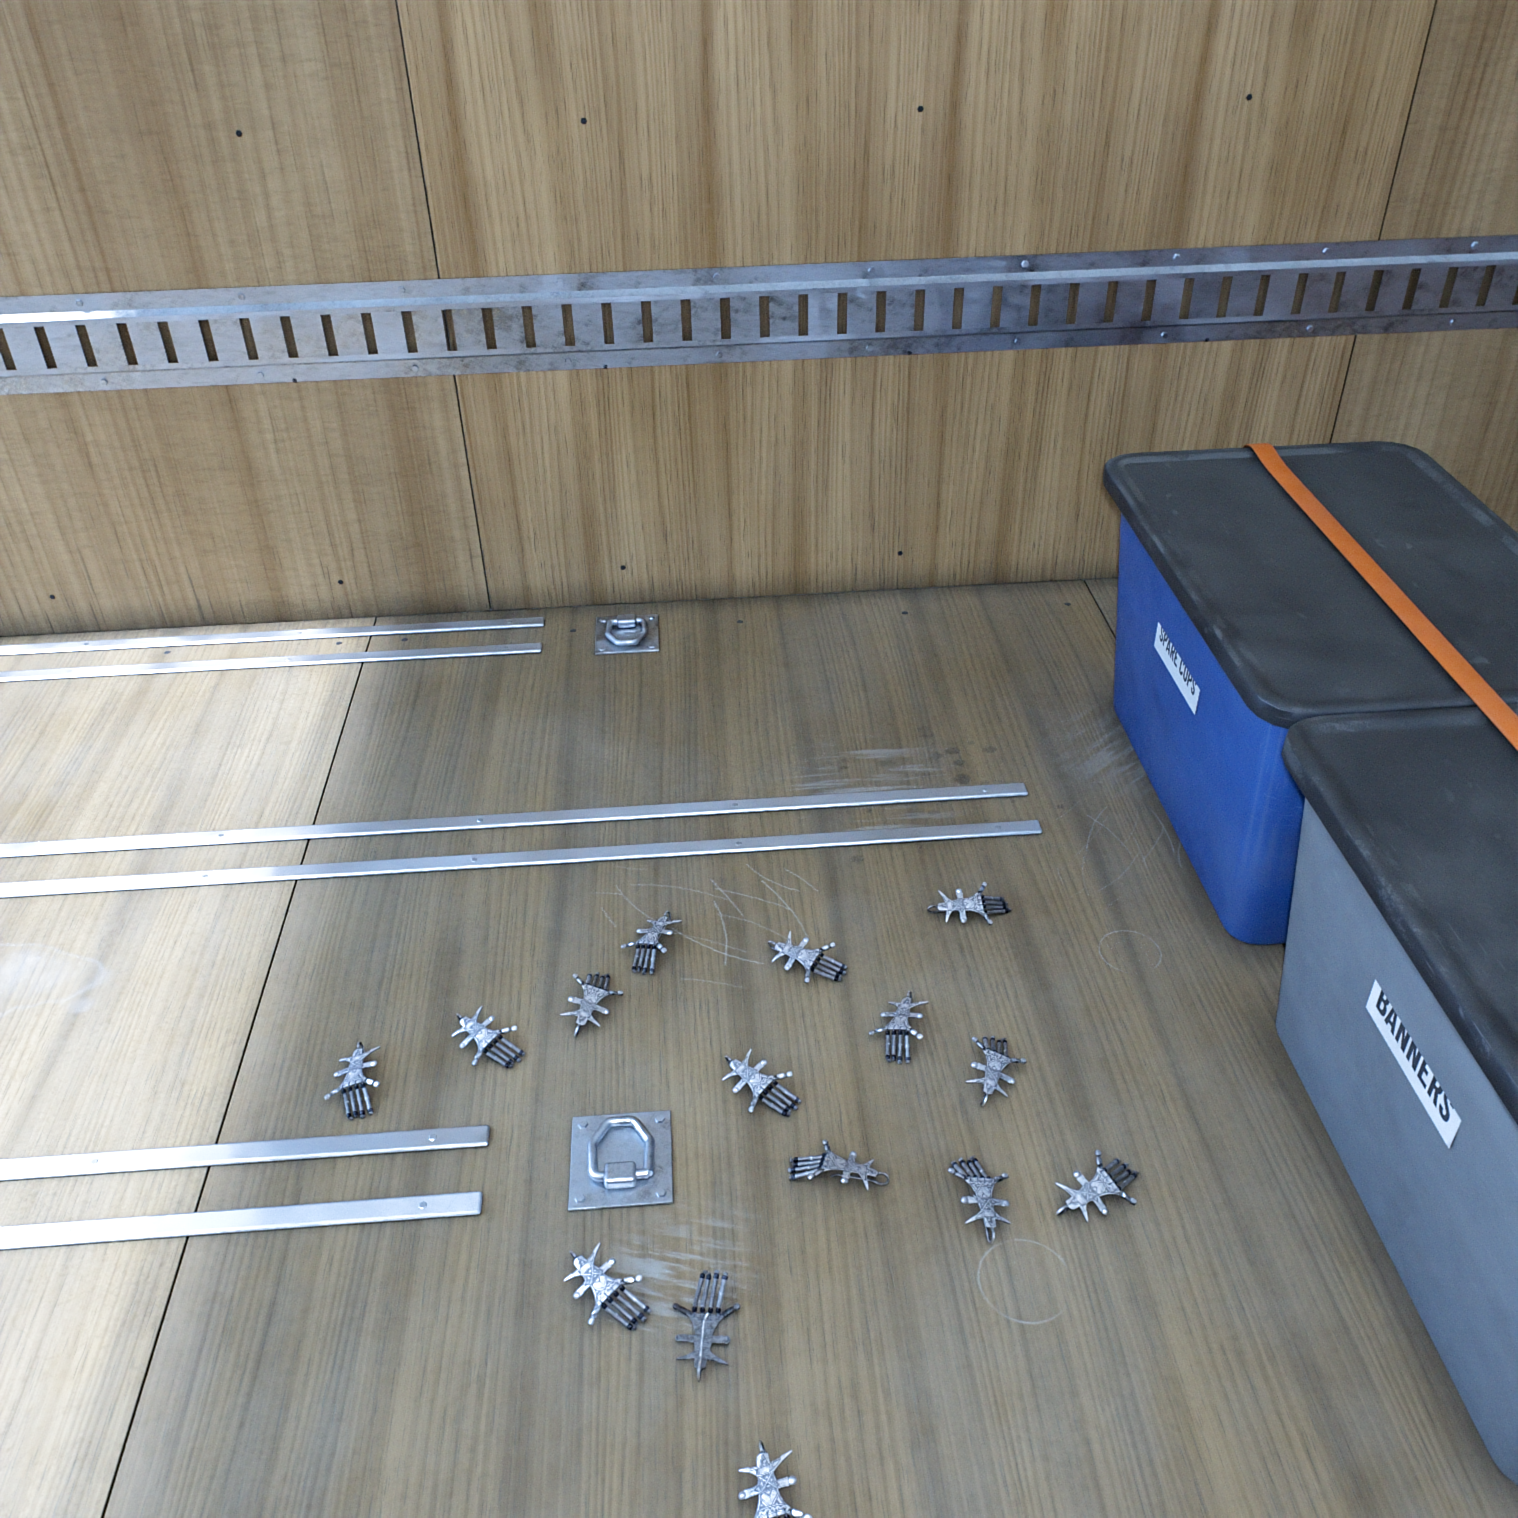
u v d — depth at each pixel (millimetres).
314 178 1650
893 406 1874
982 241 1753
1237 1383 1041
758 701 1807
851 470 1925
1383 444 1644
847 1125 1244
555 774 1685
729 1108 1262
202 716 1803
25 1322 1101
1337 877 1134
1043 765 1681
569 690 1837
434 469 1879
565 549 1965
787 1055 1313
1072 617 1968
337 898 1507
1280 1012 1303
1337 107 1689
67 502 1868
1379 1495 972
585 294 1749
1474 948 958
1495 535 1457
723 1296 1108
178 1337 1088
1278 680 1238
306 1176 1210
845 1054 1312
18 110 1584
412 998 1383
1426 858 1036
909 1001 1350
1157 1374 1048
